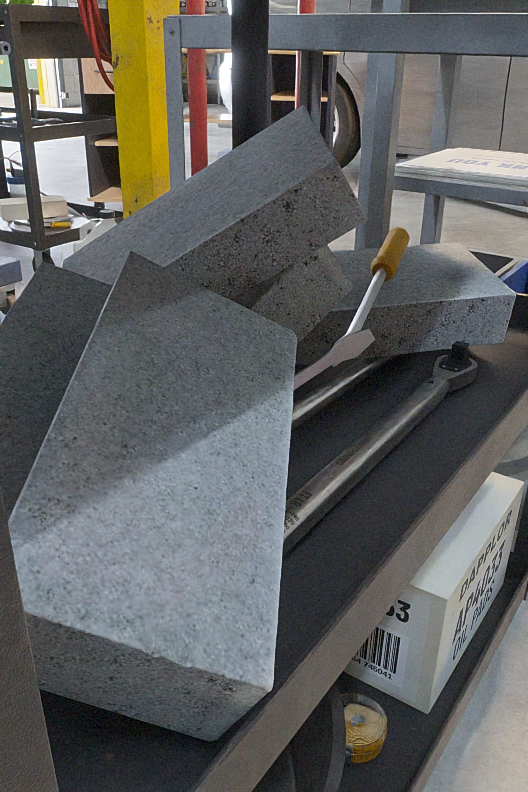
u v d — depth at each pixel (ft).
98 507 0.993
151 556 0.982
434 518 1.444
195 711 0.981
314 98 4.667
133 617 0.907
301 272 1.801
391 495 1.674
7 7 6.746
